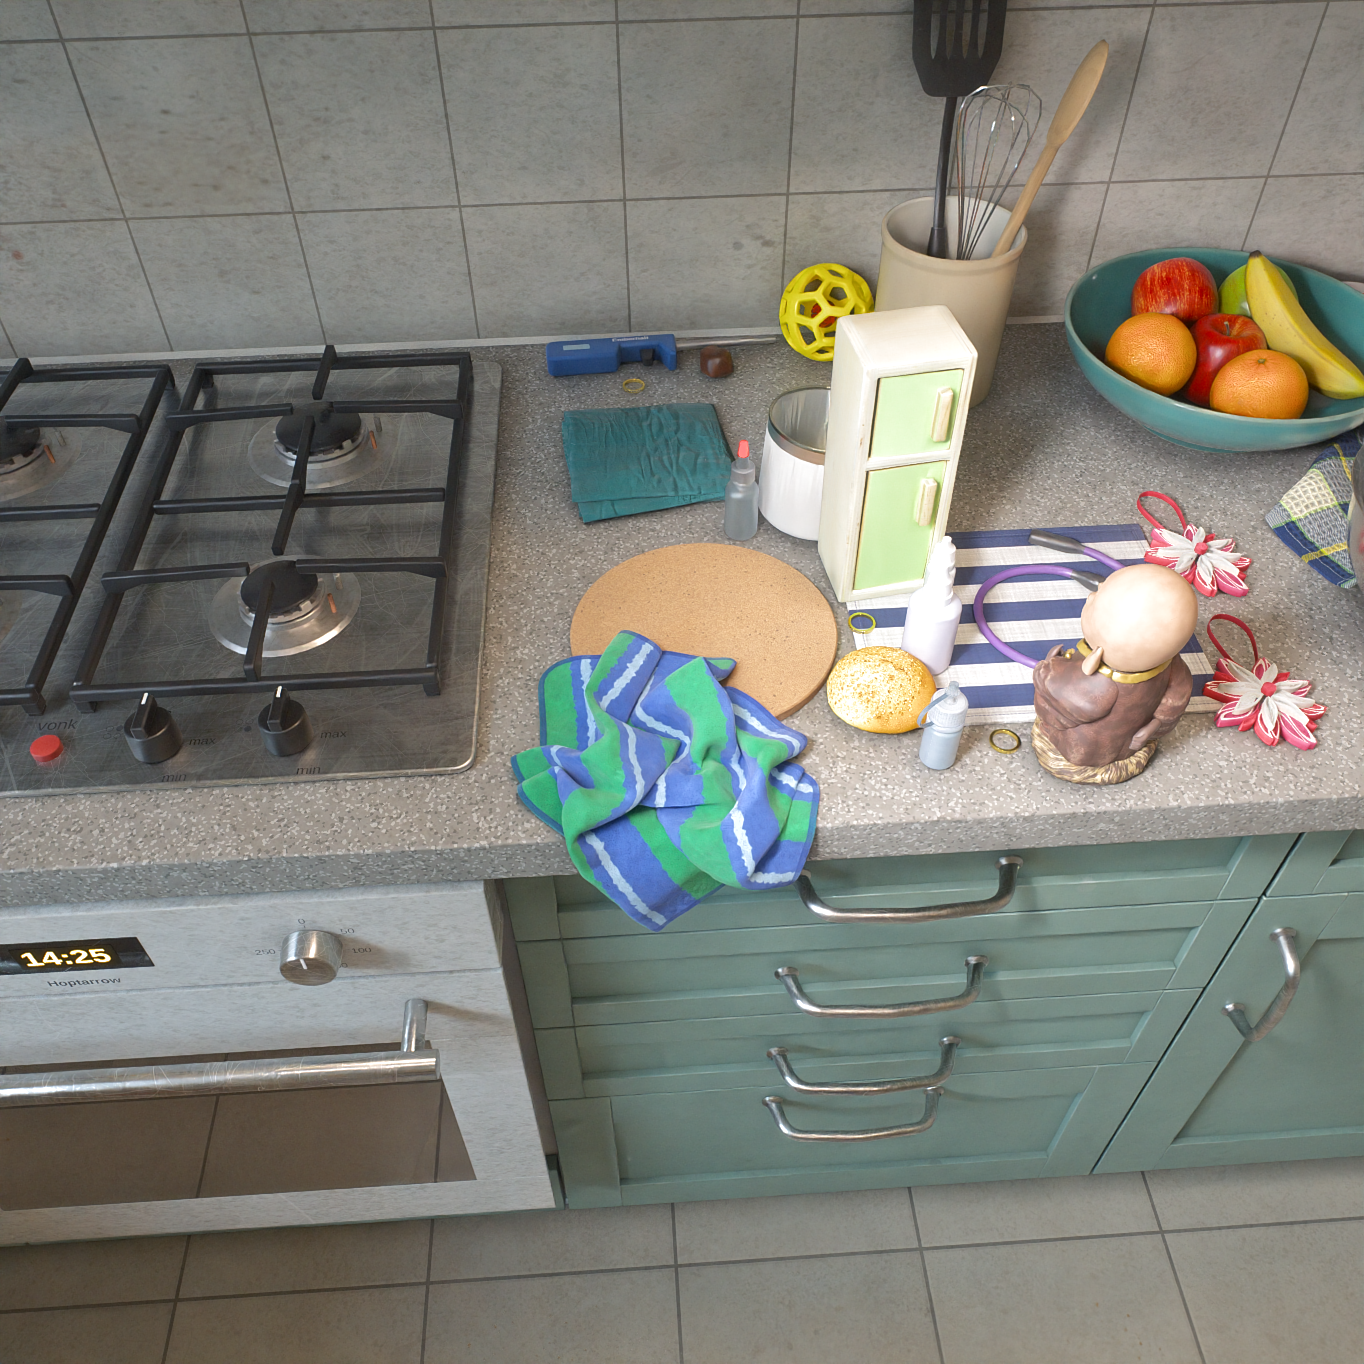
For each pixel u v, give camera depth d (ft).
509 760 2.719
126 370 3.670
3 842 2.575
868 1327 4.636
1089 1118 4.147
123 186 3.487
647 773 2.550
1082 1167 4.475
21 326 3.784
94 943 2.725
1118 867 3.062
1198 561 3.098
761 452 3.506
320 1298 4.725
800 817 2.592
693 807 2.586
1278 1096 4.177
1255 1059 3.946
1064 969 3.416
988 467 3.447
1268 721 2.715
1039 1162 4.414
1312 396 3.550
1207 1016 3.641
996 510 3.314
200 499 3.226
